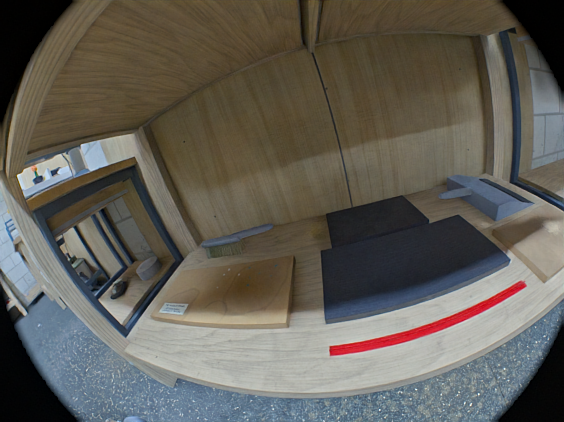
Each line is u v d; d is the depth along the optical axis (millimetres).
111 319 404
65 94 141
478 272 229
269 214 702
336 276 372
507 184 400
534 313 114
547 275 126
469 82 397
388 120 515
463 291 232
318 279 404
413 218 447
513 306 150
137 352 295
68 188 350
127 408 276
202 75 382
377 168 586
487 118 423
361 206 602
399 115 502
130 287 673
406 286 285
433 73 418
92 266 1138
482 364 206
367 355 219
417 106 479
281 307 337
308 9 209
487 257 241
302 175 626
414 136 522
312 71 480
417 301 256
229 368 253
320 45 440
